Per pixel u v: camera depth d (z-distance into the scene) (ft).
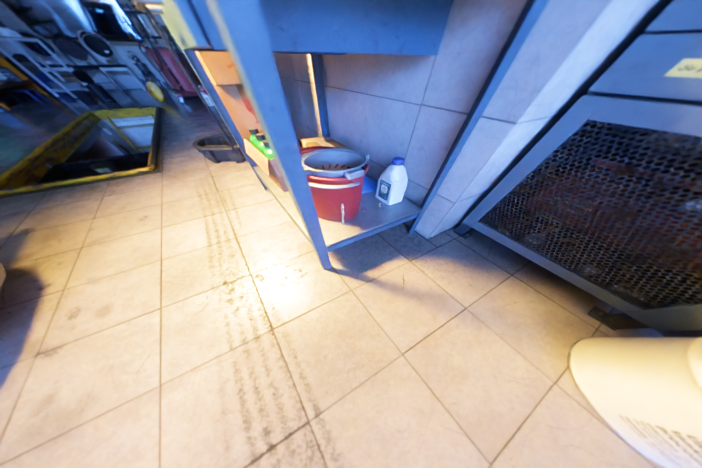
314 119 3.654
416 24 1.166
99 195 3.550
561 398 1.504
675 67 0.985
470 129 1.456
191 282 2.223
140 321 1.891
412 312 1.998
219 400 1.468
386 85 1.944
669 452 1.138
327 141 3.052
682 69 0.974
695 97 0.986
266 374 1.591
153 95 9.854
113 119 8.758
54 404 1.437
